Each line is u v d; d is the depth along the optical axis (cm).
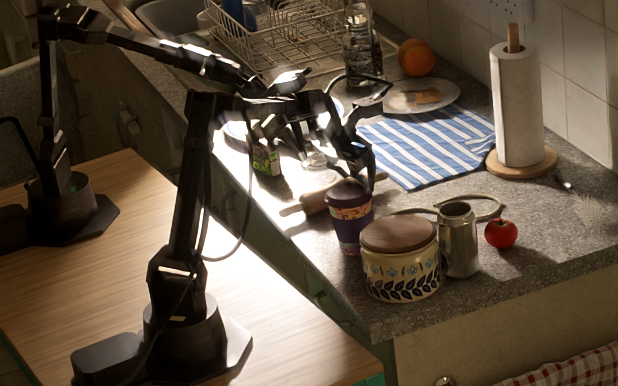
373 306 247.1
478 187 280.7
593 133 282.6
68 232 288.7
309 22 372.1
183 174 241.2
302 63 342.3
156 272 243.0
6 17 513.0
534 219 267.0
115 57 400.4
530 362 258.6
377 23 365.1
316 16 338.6
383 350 251.7
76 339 254.4
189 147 241.1
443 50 338.5
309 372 236.8
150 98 372.4
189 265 238.4
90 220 291.7
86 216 290.0
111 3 402.5
